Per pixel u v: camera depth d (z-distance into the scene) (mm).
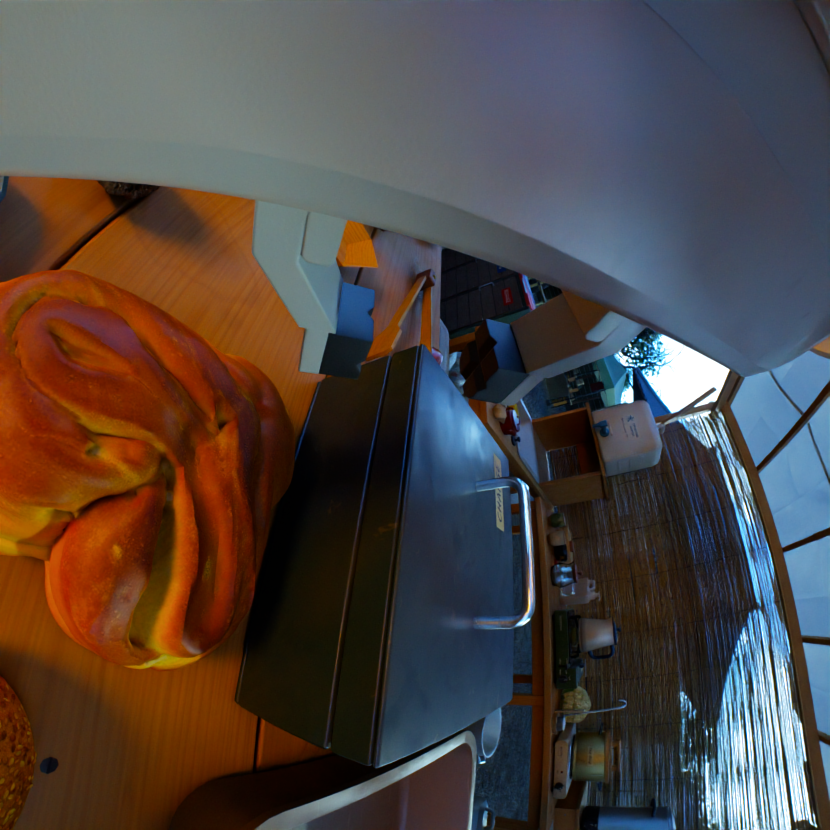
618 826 586
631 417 1517
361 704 88
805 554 920
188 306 153
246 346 184
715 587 1191
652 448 1389
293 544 150
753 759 615
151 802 55
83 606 56
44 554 62
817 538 829
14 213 74
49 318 63
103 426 73
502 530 234
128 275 124
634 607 1368
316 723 88
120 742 60
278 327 210
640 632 1278
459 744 154
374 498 144
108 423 73
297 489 173
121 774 54
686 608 1220
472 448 221
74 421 65
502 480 201
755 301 51
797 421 986
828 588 715
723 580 1187
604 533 1673
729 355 67
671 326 58
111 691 69
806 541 903
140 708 74
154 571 82
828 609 694
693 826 556
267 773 93
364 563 126
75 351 70
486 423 1079
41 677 51
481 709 137
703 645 1069
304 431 204
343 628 112
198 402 110
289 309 60
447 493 171
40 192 84
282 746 113
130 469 76
